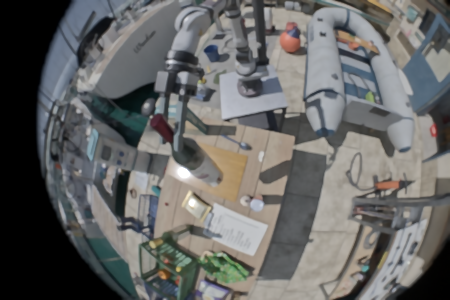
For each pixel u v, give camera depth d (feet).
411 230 1.050
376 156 4.562
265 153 2.315
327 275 2.650
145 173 4.796
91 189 4.093
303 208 4.158
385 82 3.748
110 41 6.503
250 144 2.392
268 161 2.257
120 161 3.184
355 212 3.553
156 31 8.585
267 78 3.044
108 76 5.452
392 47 7.190
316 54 3.991
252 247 1.652
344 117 3.879
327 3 7.187
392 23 6.598
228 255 1.592
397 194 3.626
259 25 1.674
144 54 8.385
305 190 4.419
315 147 5.015
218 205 1.982
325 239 3.515
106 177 5.536
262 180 2.138
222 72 6.793
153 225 3.832
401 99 3.026
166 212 1.911
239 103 2.828
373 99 3.861
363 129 5.111
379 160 4.469
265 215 1.899
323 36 4.145
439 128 4.249
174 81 0.644
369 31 4.633
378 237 2.182
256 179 2.150
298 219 4.005
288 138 2.389
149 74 9.753
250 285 1.256
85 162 5.052
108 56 5.497
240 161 2.275
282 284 2.709
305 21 8.783
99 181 5.124
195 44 0.677
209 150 2.379
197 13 0.577
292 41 6.172
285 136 2.407
